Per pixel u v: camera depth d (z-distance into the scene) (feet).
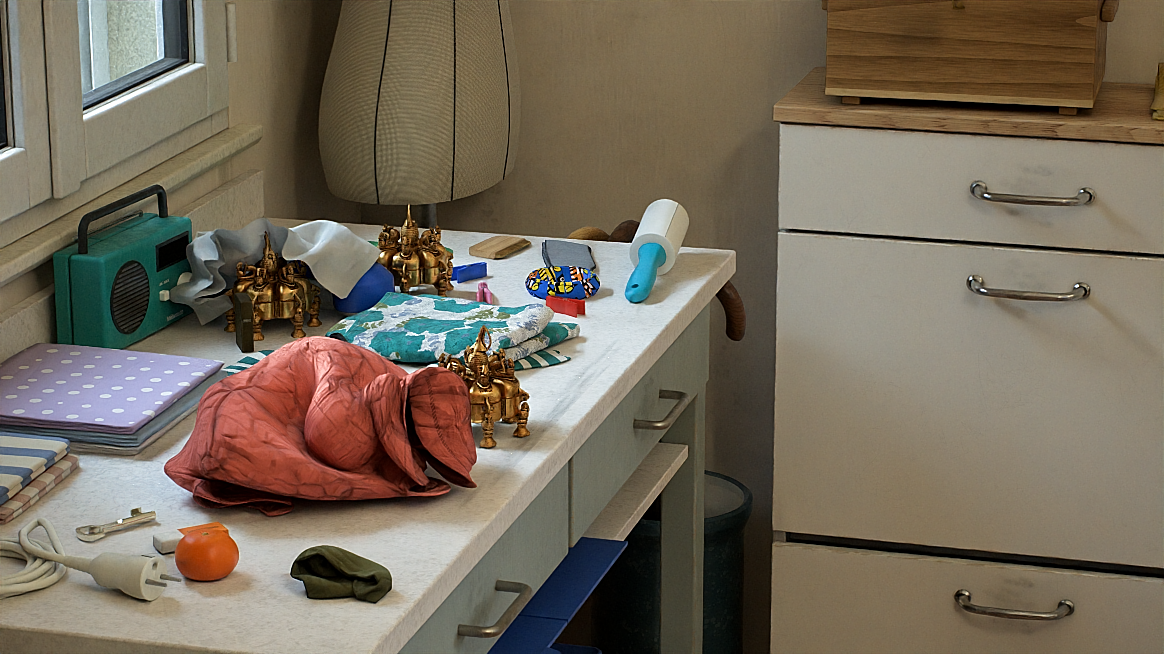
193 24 11.032
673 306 10.431
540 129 12.685
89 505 8.398
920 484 11.708
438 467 8.544
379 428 8.296
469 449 8.434
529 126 12.695
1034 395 11.476
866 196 11.443
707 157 12.510
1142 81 11.909
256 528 8.212
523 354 9.727
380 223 13.016
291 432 8.368
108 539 8.127
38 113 9.698
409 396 8.455
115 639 7.435
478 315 9.906
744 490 12.524
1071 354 11.389
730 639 12.449
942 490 11.690
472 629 8.230
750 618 13.046
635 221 11.576
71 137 9.858
